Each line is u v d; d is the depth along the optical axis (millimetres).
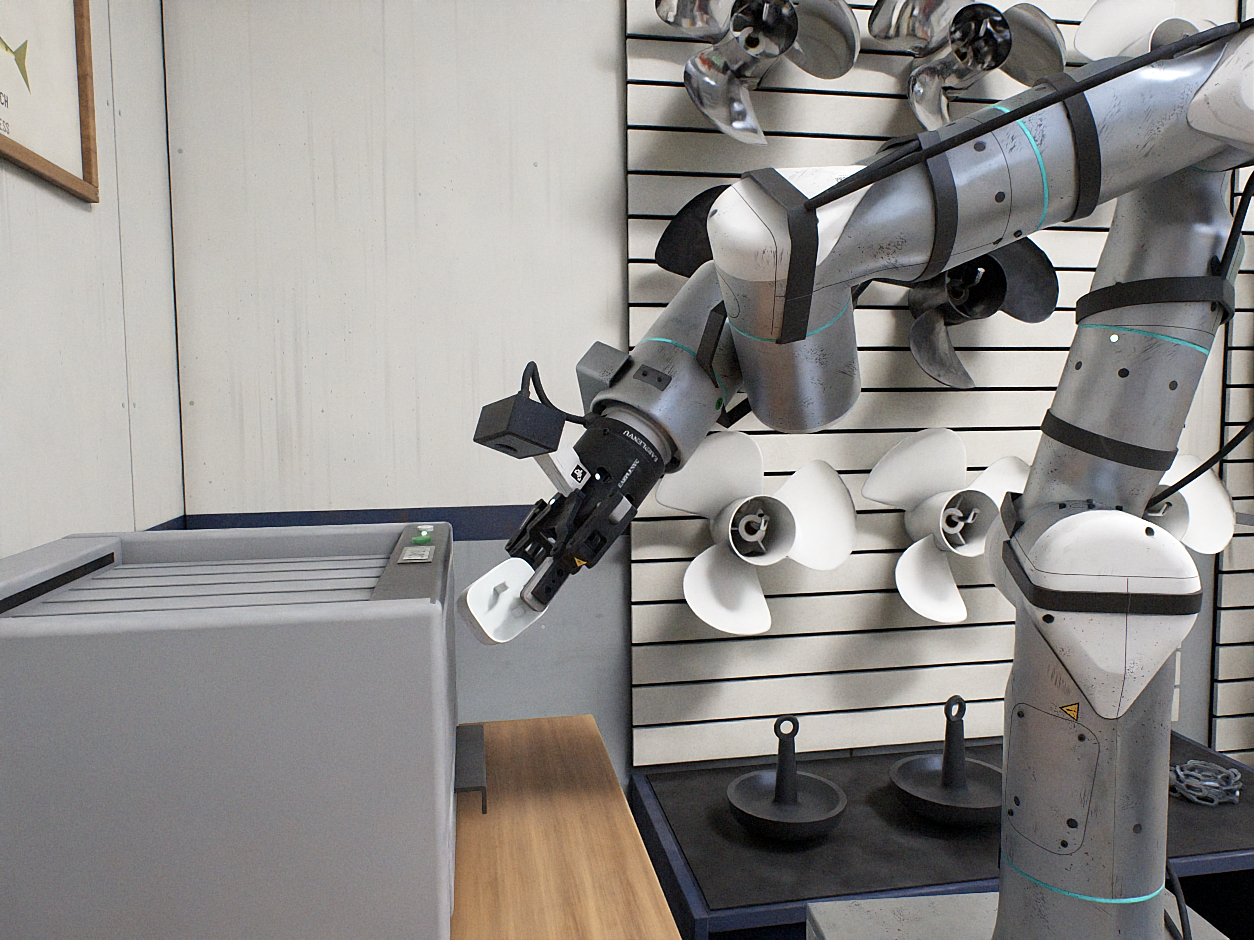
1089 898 690
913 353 1460
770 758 1642
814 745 1633
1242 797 1475
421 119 1453
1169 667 681
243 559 905
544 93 1484
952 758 1396
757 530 1488
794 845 1330
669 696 1577
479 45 1460
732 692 1597
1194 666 1791
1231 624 1775
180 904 551
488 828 783
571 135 1497
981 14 1457
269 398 1442
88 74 1070
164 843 547
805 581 1607
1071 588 665
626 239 1526
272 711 553
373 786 567
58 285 1009
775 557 1445
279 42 1406
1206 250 707
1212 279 702
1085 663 669
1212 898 1672
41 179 974
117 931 546
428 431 1490
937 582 1564
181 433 1429
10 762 528
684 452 736
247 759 552
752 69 1411
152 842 546
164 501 1343
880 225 634
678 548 1560
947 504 1587
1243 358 1736
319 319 1447
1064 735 692
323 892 567
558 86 1488
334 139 1431
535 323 1509
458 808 822
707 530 1567
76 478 1044
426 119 1454
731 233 631
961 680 1677
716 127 1388
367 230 1450
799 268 628
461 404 1497
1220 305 722
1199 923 856
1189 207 714
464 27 1454
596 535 697
